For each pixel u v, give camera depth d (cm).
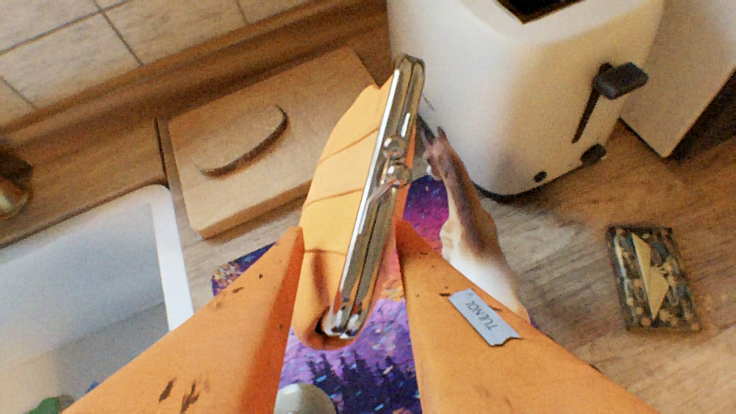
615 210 40.9
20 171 55.8
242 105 53.0
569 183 43.2
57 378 64.9
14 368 66.7
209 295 42.4
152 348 6.9
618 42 29.1
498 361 6.3
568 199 42.3
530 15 29.1
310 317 11.2
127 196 52.1
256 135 48.1
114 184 52.1
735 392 31.6
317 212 12.7
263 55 57.3
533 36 28.1
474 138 37.9
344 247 10.0
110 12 47.7
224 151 47.4
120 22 49.0
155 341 65.9
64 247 51.4
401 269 10.2
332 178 12.6
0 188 49.3
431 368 6.3
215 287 42.6
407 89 10.5
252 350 6.8
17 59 47.4
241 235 45.6
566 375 5.9
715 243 37.8
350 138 12.4
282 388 36.6
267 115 49.5
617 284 36.7
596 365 34.1
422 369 6.8
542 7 31.8
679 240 38.5
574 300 37.1
